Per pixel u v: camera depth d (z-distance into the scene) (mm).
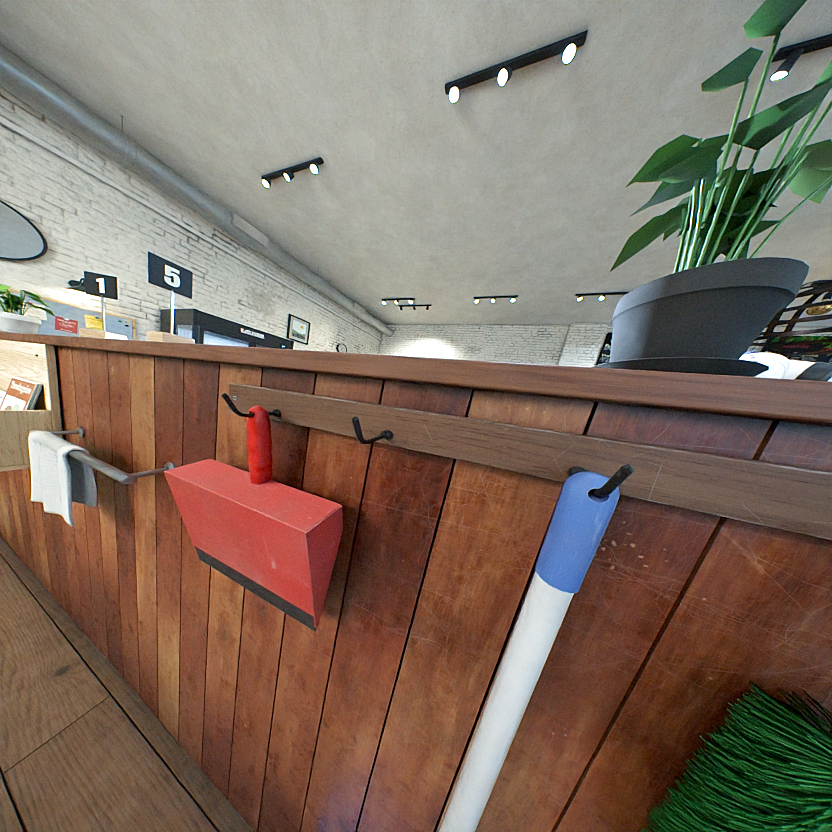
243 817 451
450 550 226
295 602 256
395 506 244
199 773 499
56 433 513
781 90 1197
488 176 1838
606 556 177
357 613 281
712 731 165
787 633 145
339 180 2043
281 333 3579
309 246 3077
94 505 458
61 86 1597
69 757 497
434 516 228
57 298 1820
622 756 188
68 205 1758
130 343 377
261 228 2835
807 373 493
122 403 455
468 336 5307
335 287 4230
